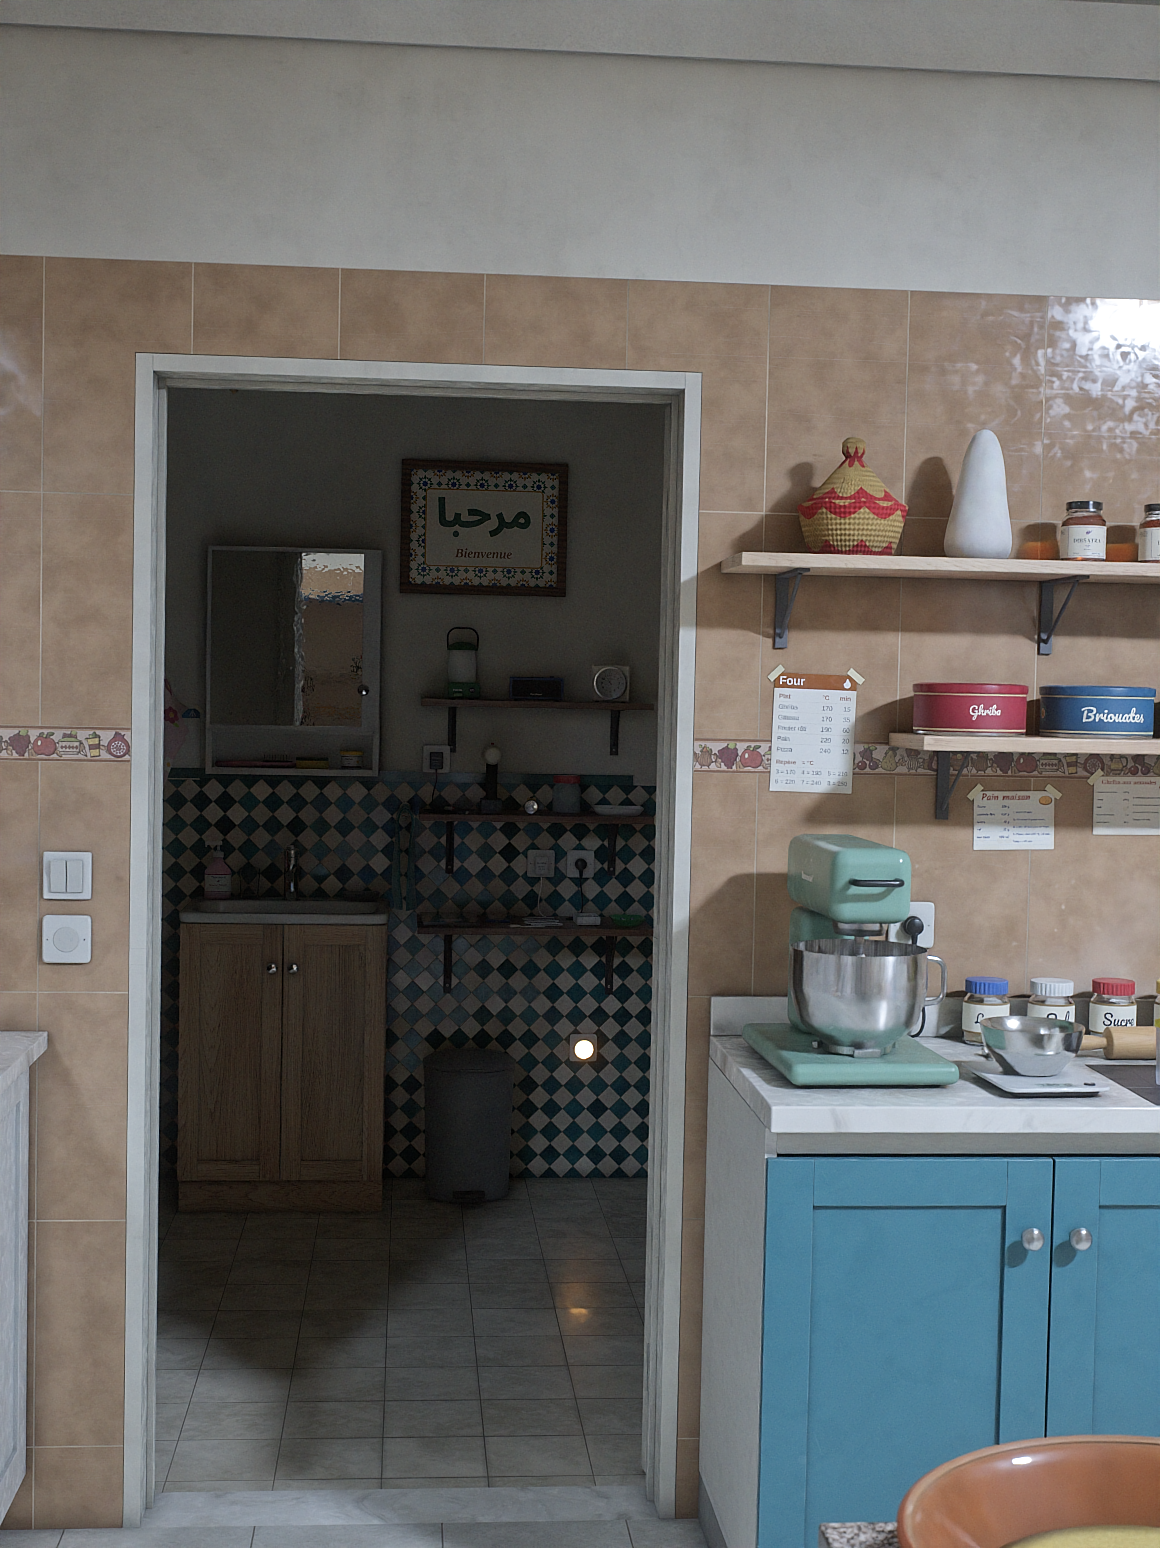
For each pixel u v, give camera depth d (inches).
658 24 132.70
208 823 229.25
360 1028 215.26
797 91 135.00
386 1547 133.32
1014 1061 120.35
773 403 135.84
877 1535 63.50
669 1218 137.84
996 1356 116.99
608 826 233.23
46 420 131.64
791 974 123.06
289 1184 217.02
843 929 122.31
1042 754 138.63
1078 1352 117.10
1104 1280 117.36
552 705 224.23
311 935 214.02
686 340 135.12
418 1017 232.43
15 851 132.76
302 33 131.42
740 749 136.73
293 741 229.12
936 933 138.57
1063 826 139.02
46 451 131.73
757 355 135.59
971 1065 124.09
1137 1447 63.98
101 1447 135.11
